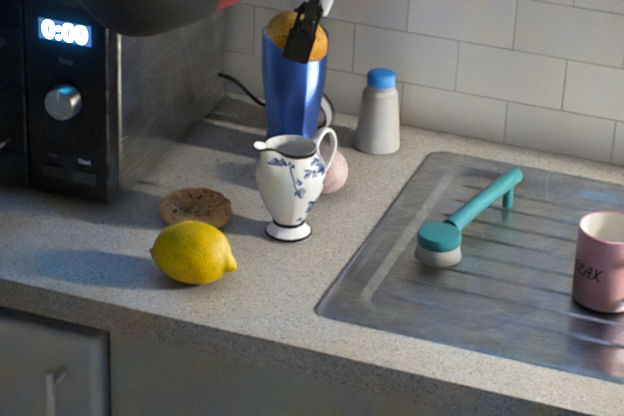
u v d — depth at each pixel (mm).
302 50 2041
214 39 2422
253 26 2494
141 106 2228
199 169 2326
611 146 2377
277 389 2016
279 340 1953
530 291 2079
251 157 2365
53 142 2185
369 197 2272
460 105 2431
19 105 2179
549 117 2391
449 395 1899
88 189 2196
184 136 2415
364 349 1943
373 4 2413
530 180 2331
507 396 1873
